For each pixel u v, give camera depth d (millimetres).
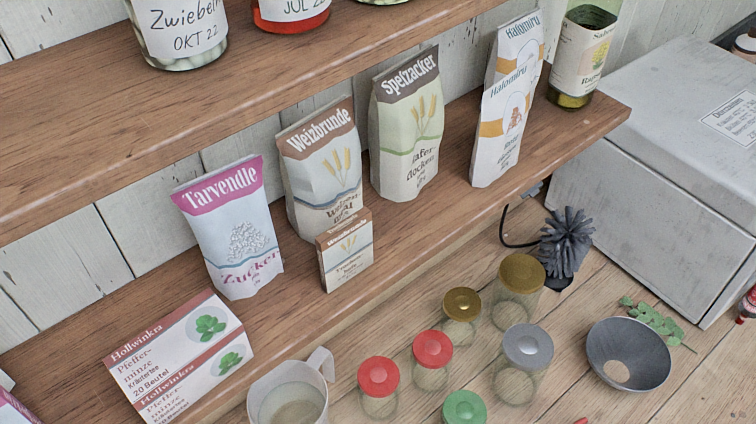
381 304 1136
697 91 1046
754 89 1048
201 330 573
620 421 974
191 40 434
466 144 854
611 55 1228
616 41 1204
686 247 1012
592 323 1101
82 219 609
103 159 388
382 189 773
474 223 764
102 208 617
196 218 580
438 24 516
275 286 689
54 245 605
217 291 685
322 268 647
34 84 447
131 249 676
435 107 704
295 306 670
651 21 1262
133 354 556
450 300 1022
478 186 793
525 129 875
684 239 1008
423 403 1000
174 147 407
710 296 1017
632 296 1140
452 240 750
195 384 576
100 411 588
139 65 462
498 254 1215
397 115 672
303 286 688
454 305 1014
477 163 763
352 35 487
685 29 1421
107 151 394
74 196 377
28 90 442
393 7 518
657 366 990
